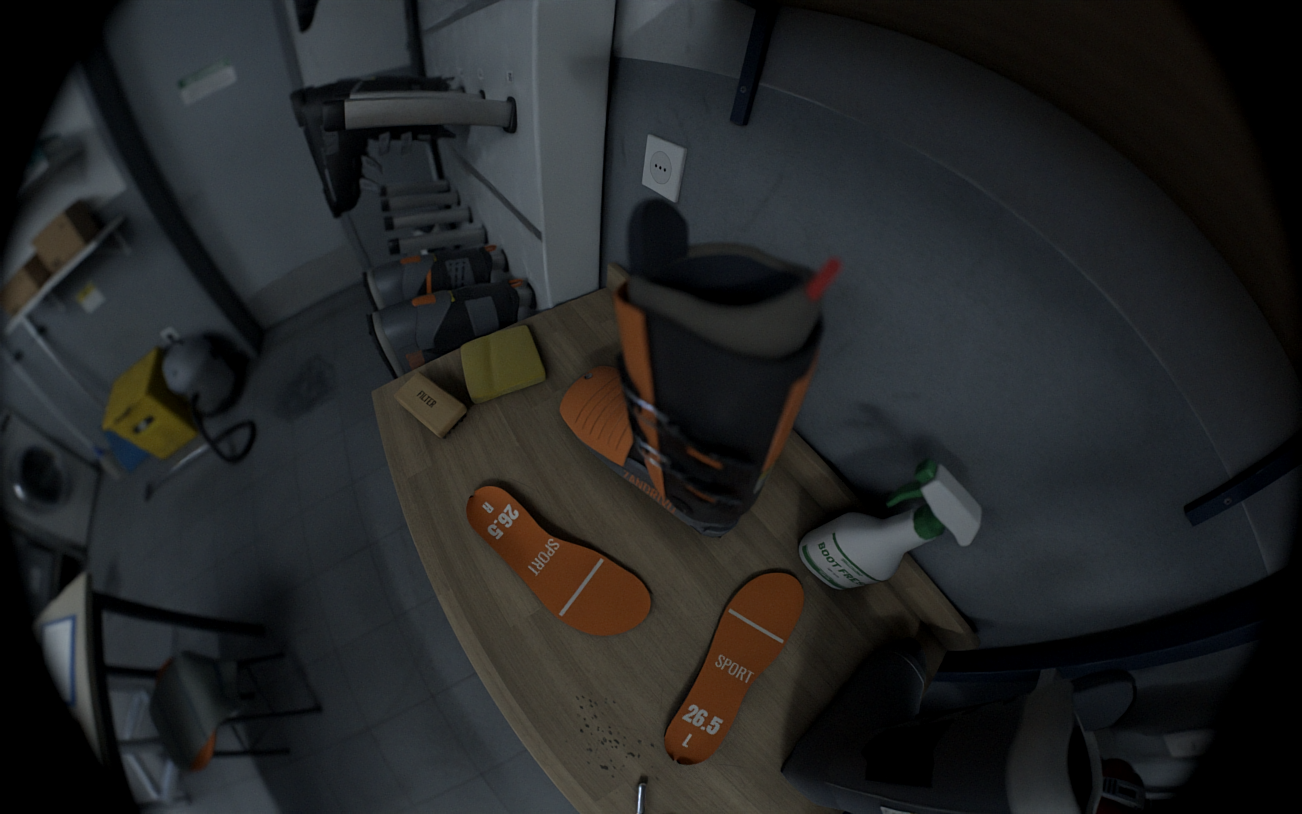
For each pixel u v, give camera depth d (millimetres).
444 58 595
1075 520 177
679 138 399
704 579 385
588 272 697
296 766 396
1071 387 165
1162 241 69
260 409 1151
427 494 395
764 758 253
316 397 1266
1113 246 104
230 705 278
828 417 425
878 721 212
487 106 397
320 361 1392
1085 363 150
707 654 329
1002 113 131
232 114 629
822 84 230
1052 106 98
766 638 341
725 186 387
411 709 677
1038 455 205
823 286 159
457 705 726
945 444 294
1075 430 168
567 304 647
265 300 1344
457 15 423
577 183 523
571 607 343
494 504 400
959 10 73
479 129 594
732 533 425
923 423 310
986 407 243
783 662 327
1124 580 124
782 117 281
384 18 759
